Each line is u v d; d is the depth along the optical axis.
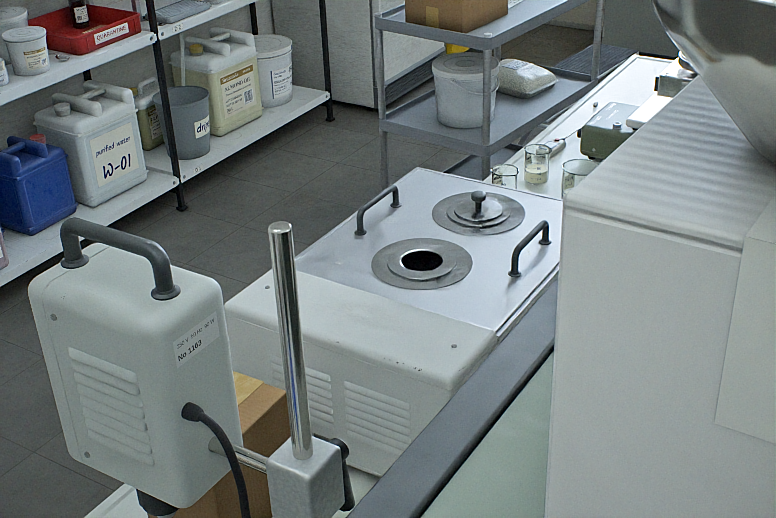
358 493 1.278
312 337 1.223
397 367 1.166
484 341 1.194
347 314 1.254
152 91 4.117
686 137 0.308
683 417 0.287
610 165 0.292
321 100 4.648
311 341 1.227
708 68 0.262
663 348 0.281
